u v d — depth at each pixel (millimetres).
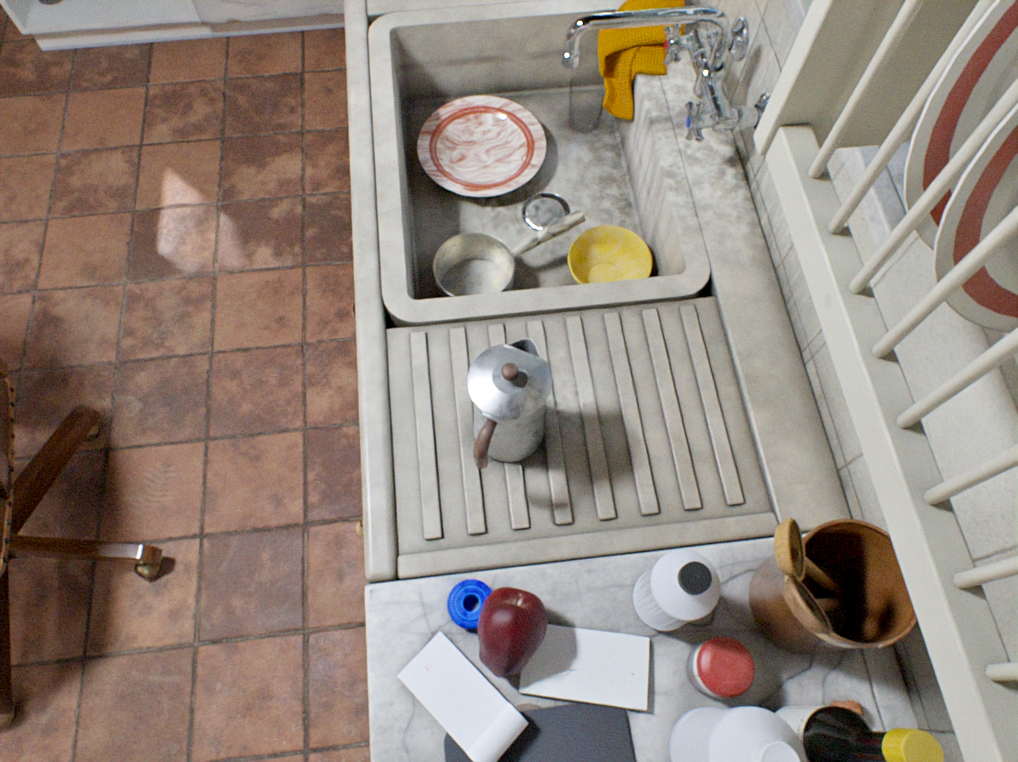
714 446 941
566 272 1239
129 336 1986
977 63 313
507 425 814
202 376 1938
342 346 1975
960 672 347
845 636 813
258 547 1755
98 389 1922
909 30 416
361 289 1027
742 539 890
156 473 1829
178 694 1623
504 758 784
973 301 381
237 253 2096
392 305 1016
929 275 706
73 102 2325
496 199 1300
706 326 1018
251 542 1760
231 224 2136
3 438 1354
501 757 785
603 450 938
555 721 799
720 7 1147
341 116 2305
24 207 2159
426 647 823
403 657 830
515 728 769
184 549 1752
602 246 1231
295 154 2242
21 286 2049
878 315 417
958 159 323
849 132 489
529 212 1289
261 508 1794
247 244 2108
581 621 846
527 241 1167
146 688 1627
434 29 1251
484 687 803
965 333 664
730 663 770
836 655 832
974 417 663
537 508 912
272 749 1579
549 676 813
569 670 816
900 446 385
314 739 1588
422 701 797
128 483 1818
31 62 2396
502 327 1010
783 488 912
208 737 1588
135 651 1662
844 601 831
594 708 805
